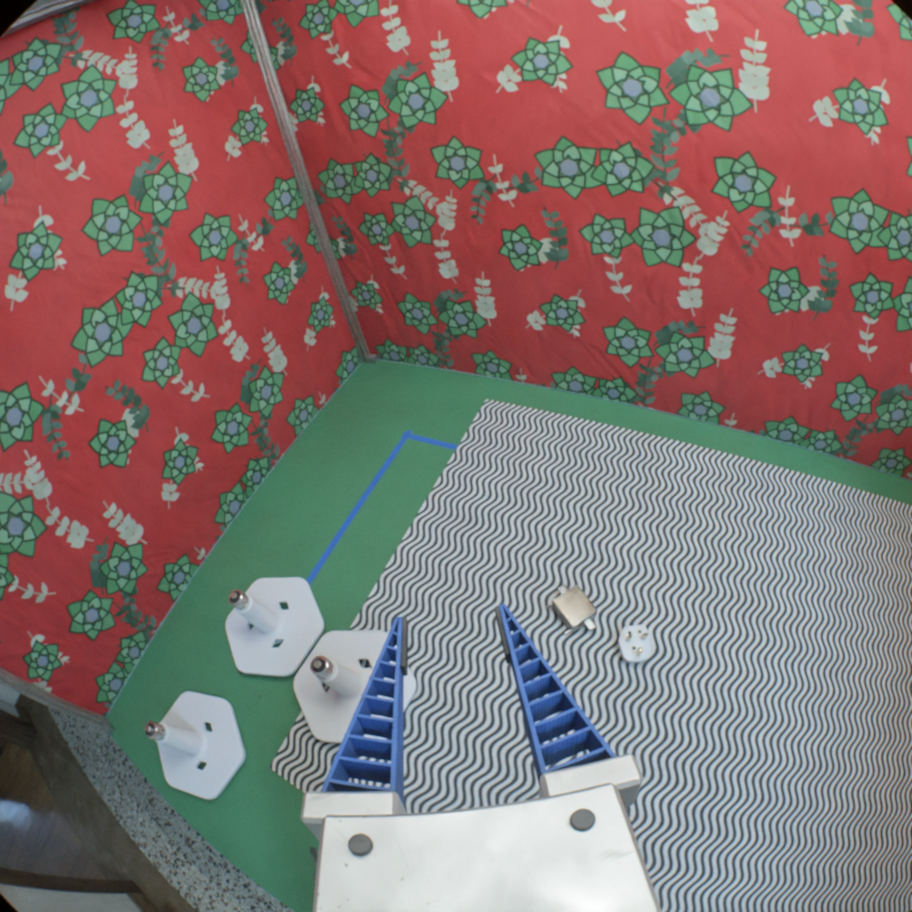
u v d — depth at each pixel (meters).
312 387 0.980
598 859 0.072
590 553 0.686
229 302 0.716
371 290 0.941
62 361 0.461
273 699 0.602
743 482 0.712
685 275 0.619
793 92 0.324
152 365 0.609
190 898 0.787
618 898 0.061
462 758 0.518
